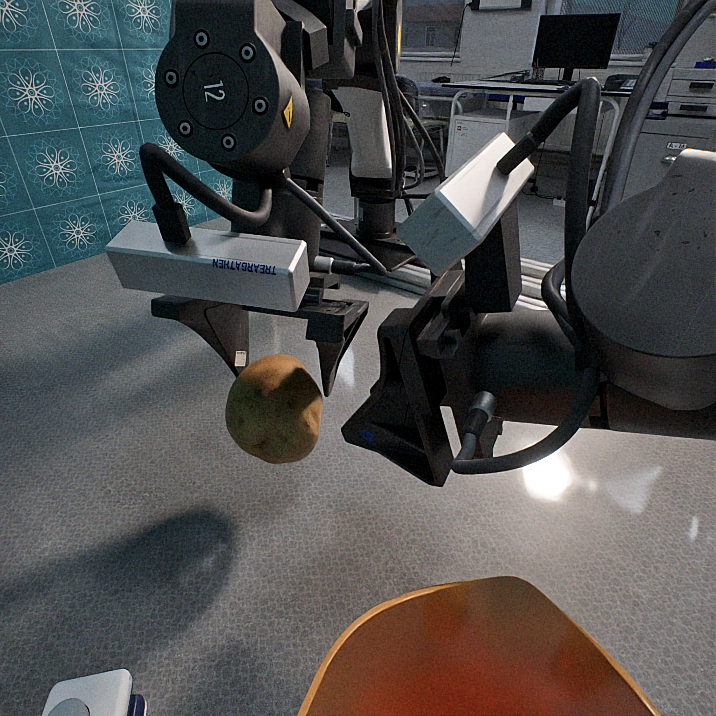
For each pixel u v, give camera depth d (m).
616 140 0.228
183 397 0.510
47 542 0.361
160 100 0.206
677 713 0.270
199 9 0.194
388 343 0.219
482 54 4.265
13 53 0.665
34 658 0.293
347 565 0.346
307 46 0.237
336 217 0.943
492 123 3.110
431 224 0.170
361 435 0.296
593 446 0.450
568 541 0.363
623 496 0.400
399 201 3.710
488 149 0.204
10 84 0.674
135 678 0.284
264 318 0.657
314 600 0.324
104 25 0.742
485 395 0.222
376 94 0.527
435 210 0.167
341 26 0.255
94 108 0.770
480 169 0.190
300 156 0.271
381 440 0.288
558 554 0.354
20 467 0.425
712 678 0.285
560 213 3.458
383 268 0.297
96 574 0.340
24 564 0.346
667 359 0.126
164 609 0.319
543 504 0.393
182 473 0.420
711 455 0.440
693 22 0.233
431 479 0.257
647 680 0.284
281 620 0.313
